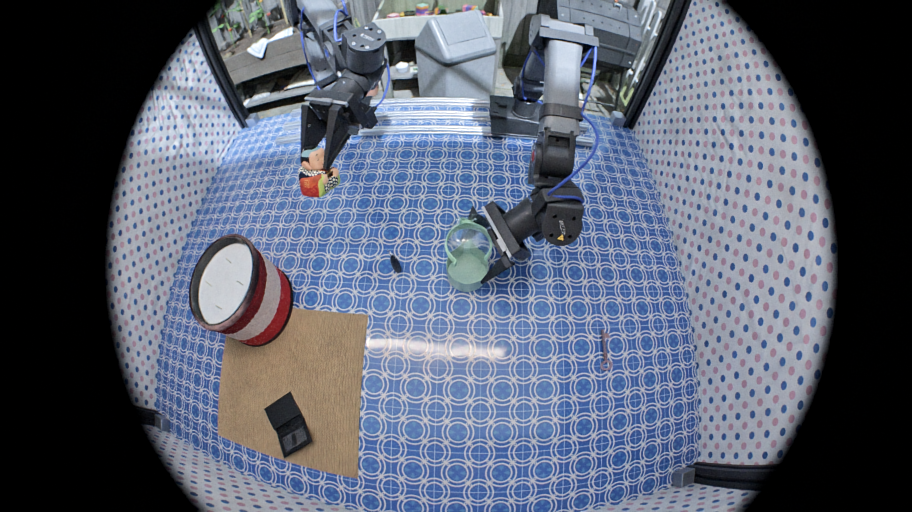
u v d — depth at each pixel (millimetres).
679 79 560
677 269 648
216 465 379
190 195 622
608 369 545
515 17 1948
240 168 735
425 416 504
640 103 760
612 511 394
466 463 471
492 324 581
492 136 791
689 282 611
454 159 748
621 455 474
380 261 625
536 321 586
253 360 515
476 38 1535
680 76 552
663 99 655
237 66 1490
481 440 490
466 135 788
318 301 582
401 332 567
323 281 601
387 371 535
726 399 424
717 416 437
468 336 570
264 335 506
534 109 761
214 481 301
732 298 457
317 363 528
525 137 786
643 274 638
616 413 511
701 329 550
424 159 745
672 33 508
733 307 451
